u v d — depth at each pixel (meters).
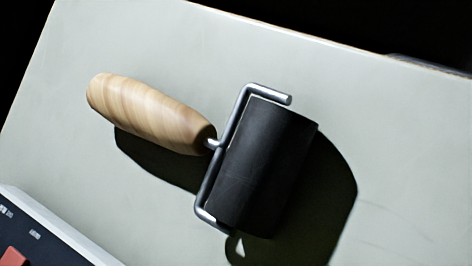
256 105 0.289
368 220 0.283
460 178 0.263
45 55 0.455
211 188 0.318
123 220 0.372
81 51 0.432
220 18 0.363
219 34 0.361
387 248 0.275
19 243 0.382
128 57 0.402
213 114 0.350
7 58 1.991
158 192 0.361
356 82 0.302
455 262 0.257
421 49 1.182
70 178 0.409
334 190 0.296
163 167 0.363
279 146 0.282
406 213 0.273
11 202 0.401
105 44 0.419
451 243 0.260
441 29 1.168
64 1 0.456
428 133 0.276
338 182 0.296
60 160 0.419
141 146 0.377
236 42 0.352
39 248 0.372
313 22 1.339
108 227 0.378
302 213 0.303
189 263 0.336
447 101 0.274
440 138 0.272
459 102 0.271
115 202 0.380
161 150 0.367
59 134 0.425
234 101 0.343
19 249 0.380
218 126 0.346
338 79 0.308
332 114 0.306
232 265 0.320
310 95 0.316
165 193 0.358
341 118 0.302
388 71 0.293
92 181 0.396
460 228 0.259
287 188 0.290
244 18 0.354
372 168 0.287
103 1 0.430
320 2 1.340
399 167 0.280
